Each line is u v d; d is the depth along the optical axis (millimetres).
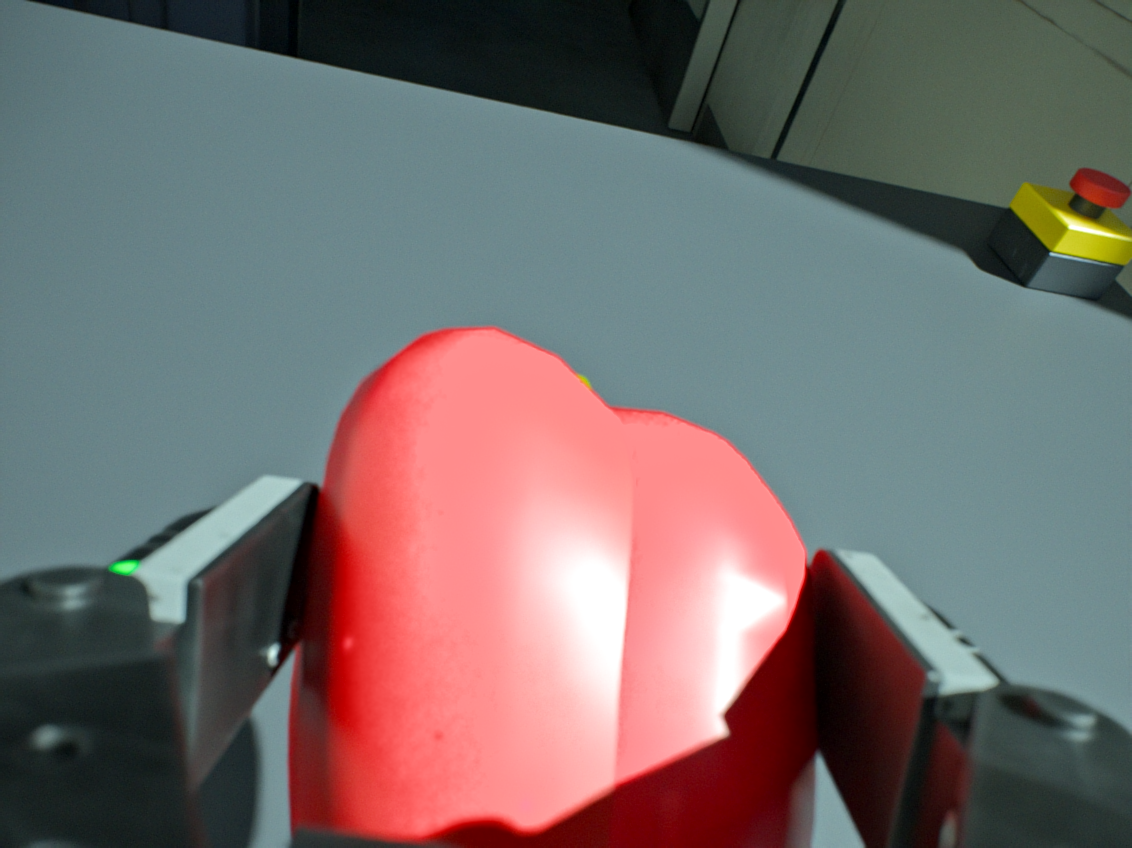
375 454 100
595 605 95
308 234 459
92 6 1485
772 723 95
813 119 1578
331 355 392
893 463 439
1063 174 973
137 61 555
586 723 90
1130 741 69
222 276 415
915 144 1253
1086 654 372
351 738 89
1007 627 372
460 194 533
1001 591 388
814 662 109
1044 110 1012
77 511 299
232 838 236
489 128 614
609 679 93
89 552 289
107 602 68
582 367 433
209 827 237
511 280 476
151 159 475
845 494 411
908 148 1269
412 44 2644
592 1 3462
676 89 2596
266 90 570
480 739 87
